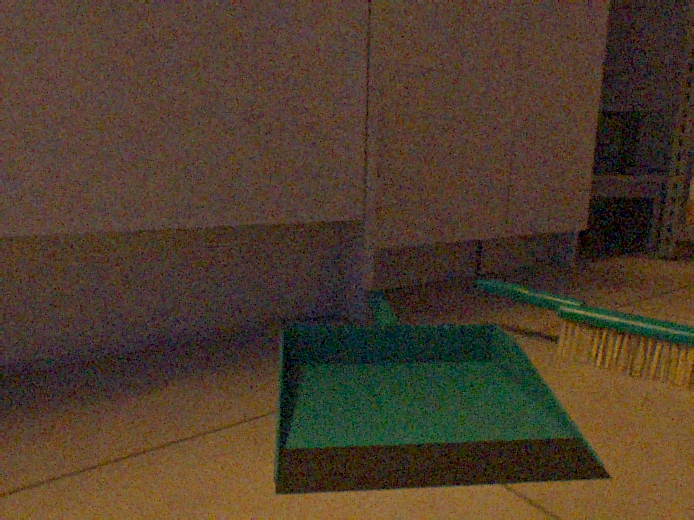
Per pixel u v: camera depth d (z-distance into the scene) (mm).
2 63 406
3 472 337
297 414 418
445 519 299
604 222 1824
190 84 500
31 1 412
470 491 326
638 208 1551
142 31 466
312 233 693
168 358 549
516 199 995
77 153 449
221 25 509
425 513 304
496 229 970
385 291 890
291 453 355
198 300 607
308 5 566
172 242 577
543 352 591
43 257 501
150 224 497
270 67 549
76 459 353
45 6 418
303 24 565
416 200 827
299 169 591
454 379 496
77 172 451
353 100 623
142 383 483
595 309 562
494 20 876
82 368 516
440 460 354
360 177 648
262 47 540
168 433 391
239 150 542
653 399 469
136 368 519
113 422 407
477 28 853
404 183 804
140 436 386
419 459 354
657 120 1651
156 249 567
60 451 363
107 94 456
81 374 501
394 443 375
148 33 469
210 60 508
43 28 420
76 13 432
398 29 749
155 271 570
